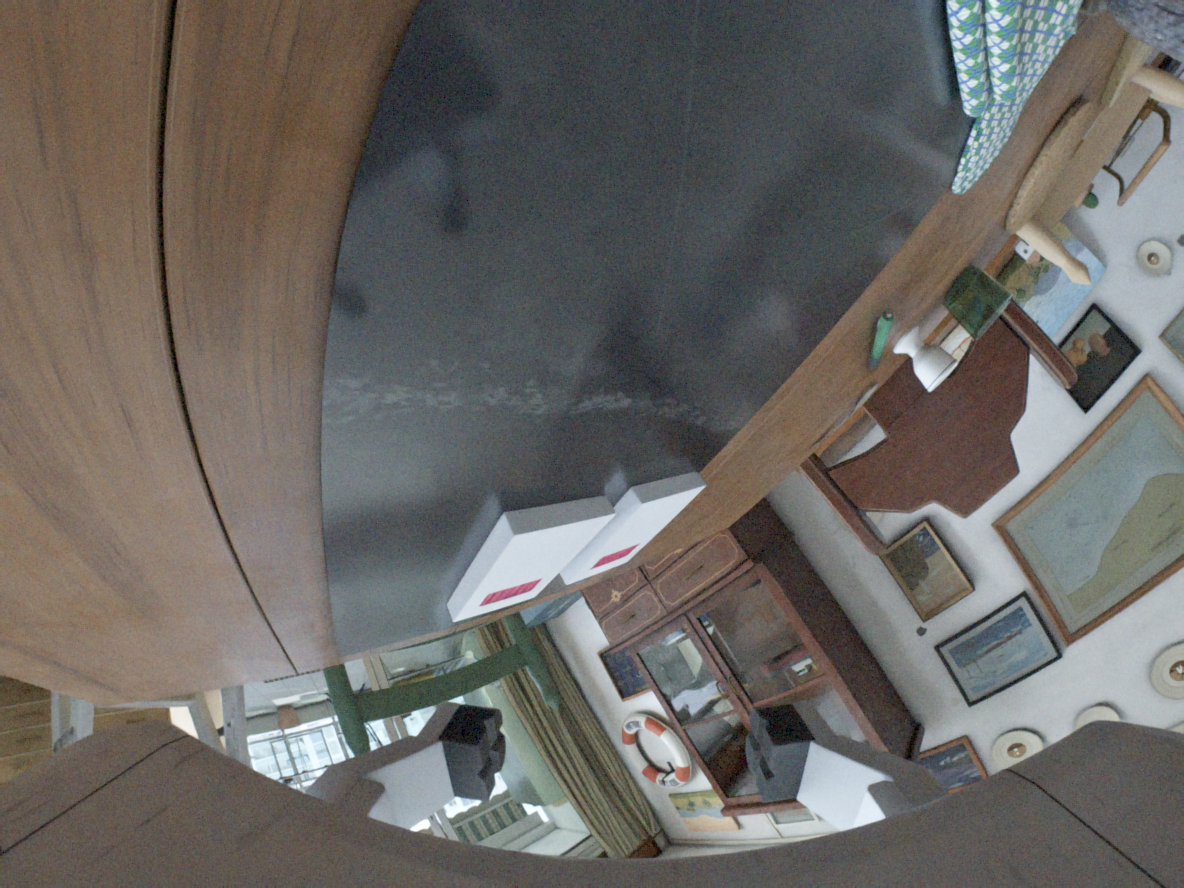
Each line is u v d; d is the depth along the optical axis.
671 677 1.919
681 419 0.218
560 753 2.324
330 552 0.144
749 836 1.708
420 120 0.057
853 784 0.052
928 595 1.184
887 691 1.208
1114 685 0.599
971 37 0.069
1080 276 0.295
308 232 0.064
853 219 0.149
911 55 0.082
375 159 0.058
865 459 0.602
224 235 0.052
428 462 0.137
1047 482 0.872
